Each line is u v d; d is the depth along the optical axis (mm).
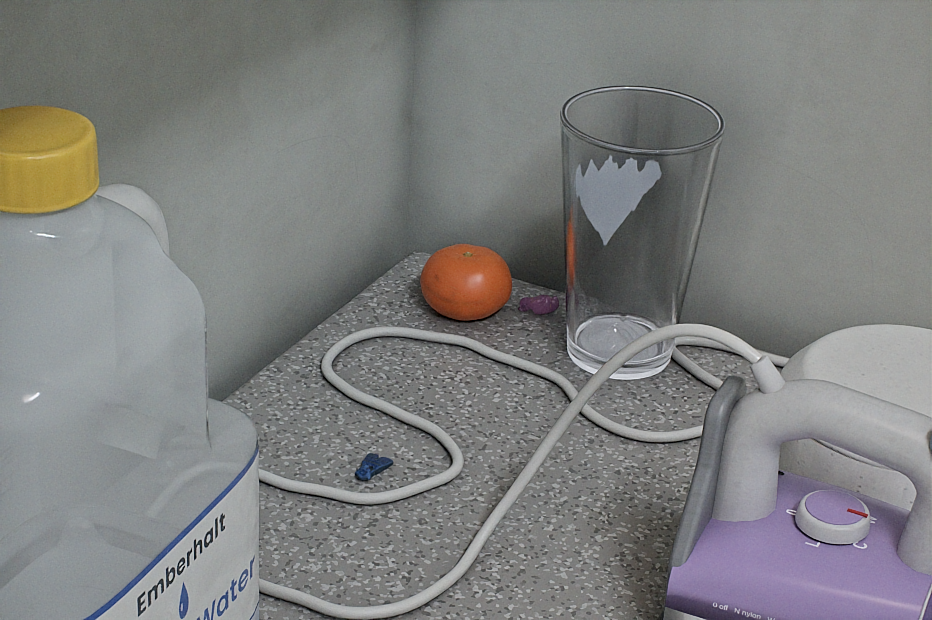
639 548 959
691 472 1021
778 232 1123
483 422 1054
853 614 835
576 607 916
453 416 1058
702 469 862
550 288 1214
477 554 939
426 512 977
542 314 1162
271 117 1059
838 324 1129
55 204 693
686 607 864
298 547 946
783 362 1118
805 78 1075
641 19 1108
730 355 1131
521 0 1139
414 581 927
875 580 839
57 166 686
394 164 1207
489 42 1161
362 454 1020
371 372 1094
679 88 1114
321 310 1173
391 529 963
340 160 1143
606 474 1015
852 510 863
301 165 1103
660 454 1035
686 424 1062
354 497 977
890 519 877
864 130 1071
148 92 948
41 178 685
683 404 1080
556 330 1146
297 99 1079
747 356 850
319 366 1097
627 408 1074
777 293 1139
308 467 1007
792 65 1075
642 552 957
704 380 1098
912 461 824
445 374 1096
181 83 971
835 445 845
